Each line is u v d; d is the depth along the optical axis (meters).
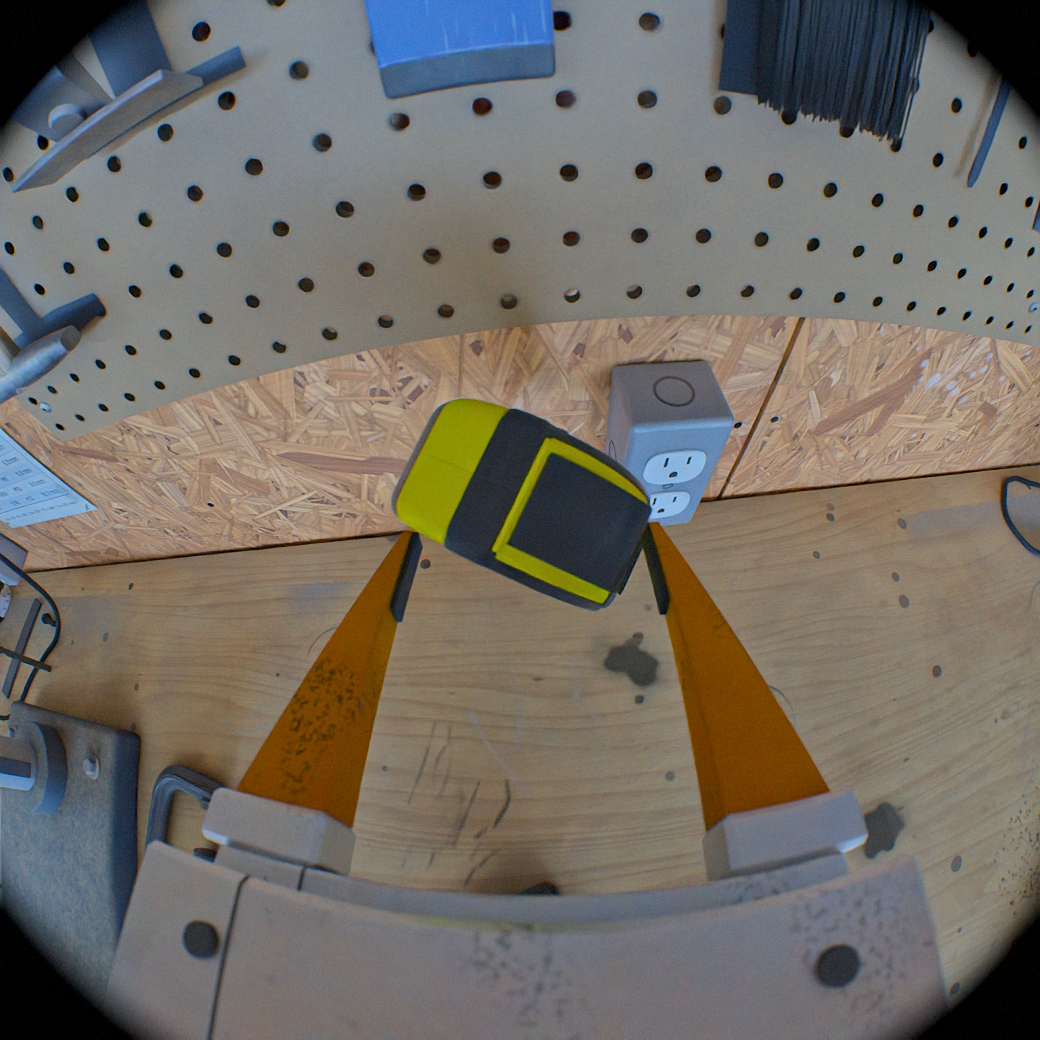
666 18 0.071
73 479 0.251
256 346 0.164
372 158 0.107
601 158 0.113
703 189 0.121
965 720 0.228
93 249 0.102
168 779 0.247
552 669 0.297
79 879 0.179
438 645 0.313
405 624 0.323
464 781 0.263
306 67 0.089
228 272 0.131
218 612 0.338
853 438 0.291
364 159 0.107
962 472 0.347
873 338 0.204
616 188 0.123
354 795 0.082
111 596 0.356
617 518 0.108
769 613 0.300
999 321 0.151
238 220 0.115
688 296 0.169
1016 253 0.112
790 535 0.329
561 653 0.303
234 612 0.337
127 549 0.360
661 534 0.131
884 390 0.243
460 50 0.063
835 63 0.060
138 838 0.233
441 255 0.142
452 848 0.240
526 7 0.055
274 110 0.086
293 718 0.087
